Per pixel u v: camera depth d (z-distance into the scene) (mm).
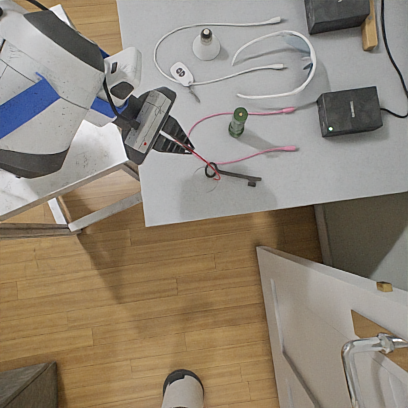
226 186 702
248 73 720
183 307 1429
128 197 1321
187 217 697
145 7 728
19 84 322
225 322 1426
